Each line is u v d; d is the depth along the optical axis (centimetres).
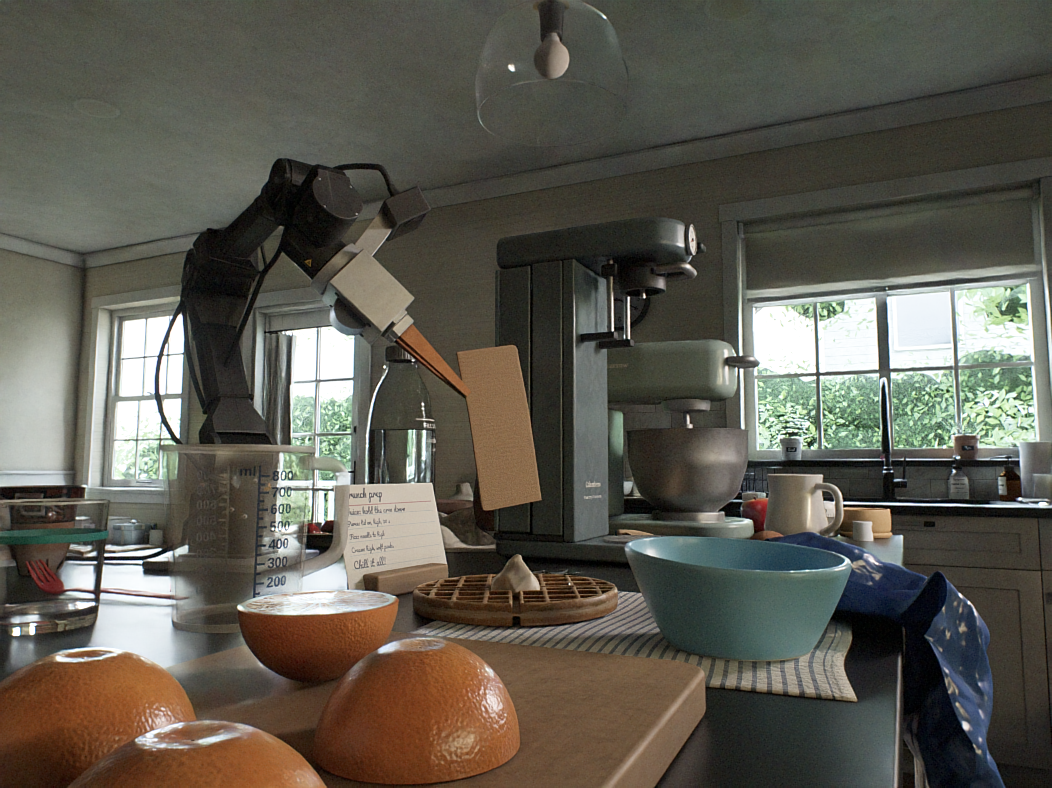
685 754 32.8
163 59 295.3
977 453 311.4
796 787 29.4
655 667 38.6
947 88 316.8
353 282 84.5
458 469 415.9
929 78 308.8
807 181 348.5
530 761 26.2
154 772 16.9
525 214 411.4
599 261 104.2
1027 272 313.0
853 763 31.8
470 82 312.5
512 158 389.1
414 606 64.2
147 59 295.3
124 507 530.5
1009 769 252.4
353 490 74.5
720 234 364.0
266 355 480.6
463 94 322.5
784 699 40.7
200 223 493.3
